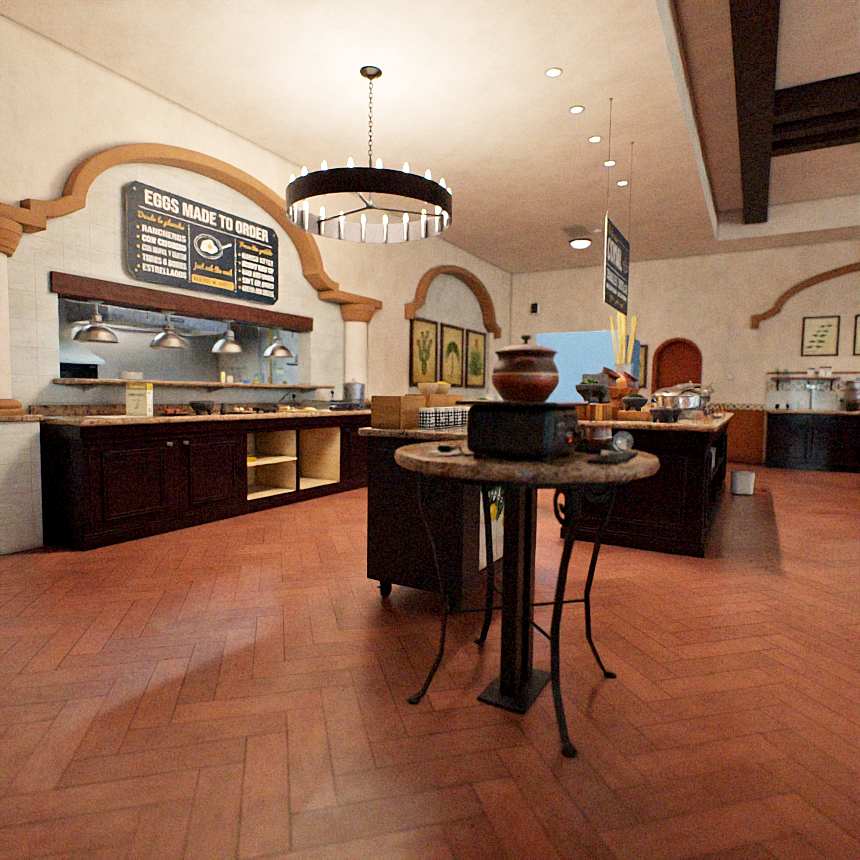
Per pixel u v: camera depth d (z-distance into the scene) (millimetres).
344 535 4379
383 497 2944
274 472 5811
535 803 1534
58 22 3838
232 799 1534
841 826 1466
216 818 1465
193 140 5073
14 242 3801
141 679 2163
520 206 7466
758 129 5658
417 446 2183
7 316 3829
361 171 3803
